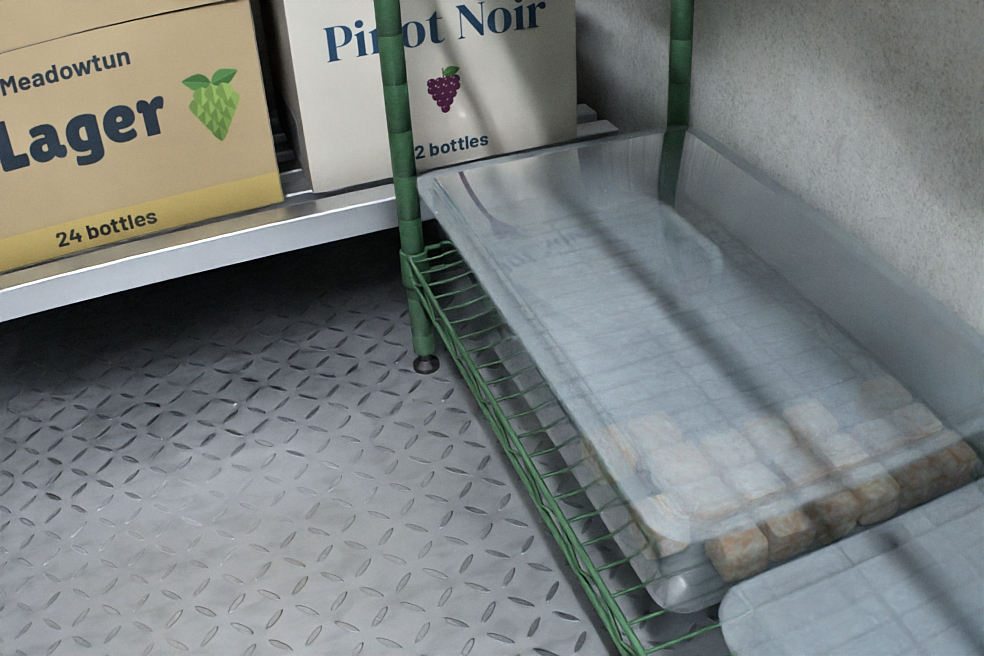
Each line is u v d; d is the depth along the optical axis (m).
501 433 0.769
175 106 0.901
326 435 0.978
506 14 0.984
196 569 0.826
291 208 0.991
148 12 0.837
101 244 0.948
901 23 0.669
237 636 0.760
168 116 0.904
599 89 1.254
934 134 0.670
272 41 1.068
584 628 0.754
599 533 0.843
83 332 1.172
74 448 0.976
